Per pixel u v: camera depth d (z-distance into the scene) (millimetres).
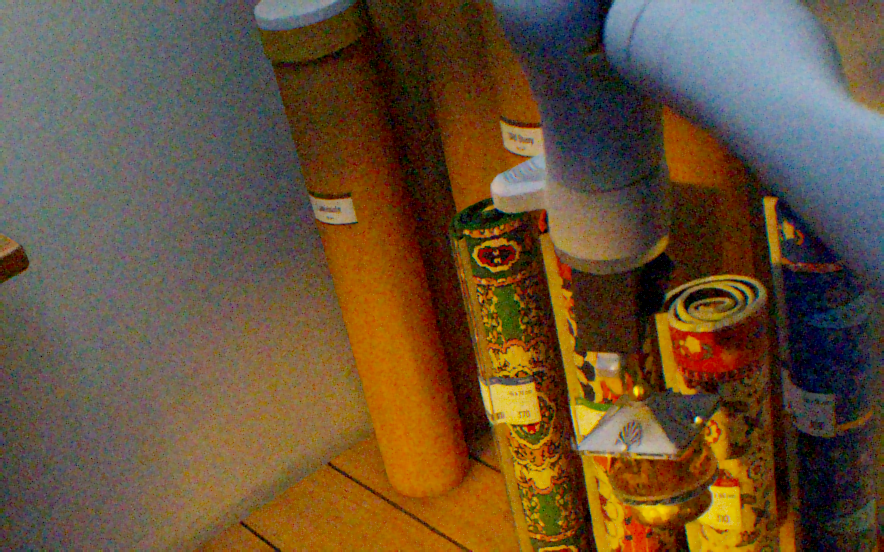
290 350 1614
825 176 530
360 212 1356
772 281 1262
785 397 1159
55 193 1382
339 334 1644
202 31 1400
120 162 1407
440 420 1509
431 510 1542
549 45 715
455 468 1550
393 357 1454
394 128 1418
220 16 1405
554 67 727
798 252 1034
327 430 1690
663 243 830
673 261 1159
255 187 1504
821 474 1151
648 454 911
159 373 1529
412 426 1505
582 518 1369
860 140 508
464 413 1622
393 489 1595
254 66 1447
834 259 1024
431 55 1299
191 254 1493
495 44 1178
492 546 1460
